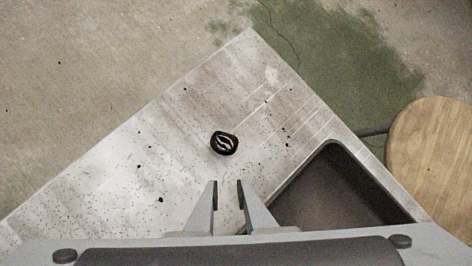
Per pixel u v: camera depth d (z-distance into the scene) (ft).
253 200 0.567
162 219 1.130
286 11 4.902
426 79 5.114
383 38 5.148
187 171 1.190
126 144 1.172
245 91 1.316
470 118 2.542
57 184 1.090
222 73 1.317
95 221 1.085
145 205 1.131
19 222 1.033
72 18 4.218
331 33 4.961
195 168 1.199
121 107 4.046
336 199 1.259
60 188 1.089
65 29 4.161
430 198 2.275
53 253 0.306
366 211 1.268
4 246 1.005
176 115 1.236
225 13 4.685
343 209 1.254
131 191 1.134
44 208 1.062
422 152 2.360
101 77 4.093
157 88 4.200
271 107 1.320
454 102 2.548
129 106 4.069
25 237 1.026
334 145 1.200
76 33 4.176
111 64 4.162
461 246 0.306
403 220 1.194
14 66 3.906
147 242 0.345
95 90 4.035
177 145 1.207
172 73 4.292
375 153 4.574
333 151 1.226
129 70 4.188
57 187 1.087
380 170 1.344
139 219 1.115
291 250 0.236
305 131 1.322
